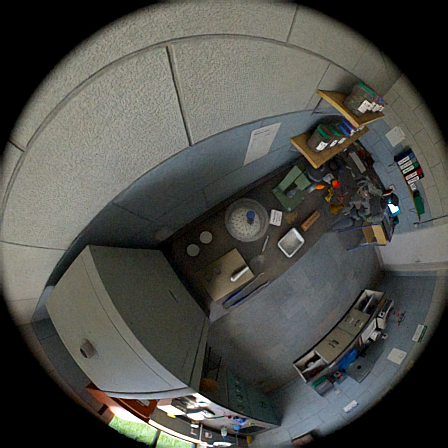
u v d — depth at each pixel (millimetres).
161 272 543
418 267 746
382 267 1750
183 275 775
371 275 1715
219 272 801
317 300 1627
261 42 89
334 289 1663
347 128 453
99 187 206
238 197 919
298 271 1711
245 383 1181
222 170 511
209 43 79
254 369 1362
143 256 481
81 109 68
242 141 402
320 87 251
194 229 866
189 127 242
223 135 328
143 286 360
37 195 80
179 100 167
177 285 605
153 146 229
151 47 53
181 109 188
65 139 79
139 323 235
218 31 59
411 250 964
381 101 181
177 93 152
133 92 105
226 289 791
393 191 1062
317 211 909
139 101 126
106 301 203
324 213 931
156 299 377
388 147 817
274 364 1384
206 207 781
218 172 507
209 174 481
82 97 55
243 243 862
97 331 180
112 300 209
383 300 1029
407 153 514
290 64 150
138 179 280
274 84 211
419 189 561
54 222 147
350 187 1007
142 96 121
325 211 925
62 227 176
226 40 79
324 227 908
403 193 883
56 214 143
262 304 1610
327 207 943
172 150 275
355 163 1089
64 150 89
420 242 736
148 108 148
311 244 878
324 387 596
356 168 1077
